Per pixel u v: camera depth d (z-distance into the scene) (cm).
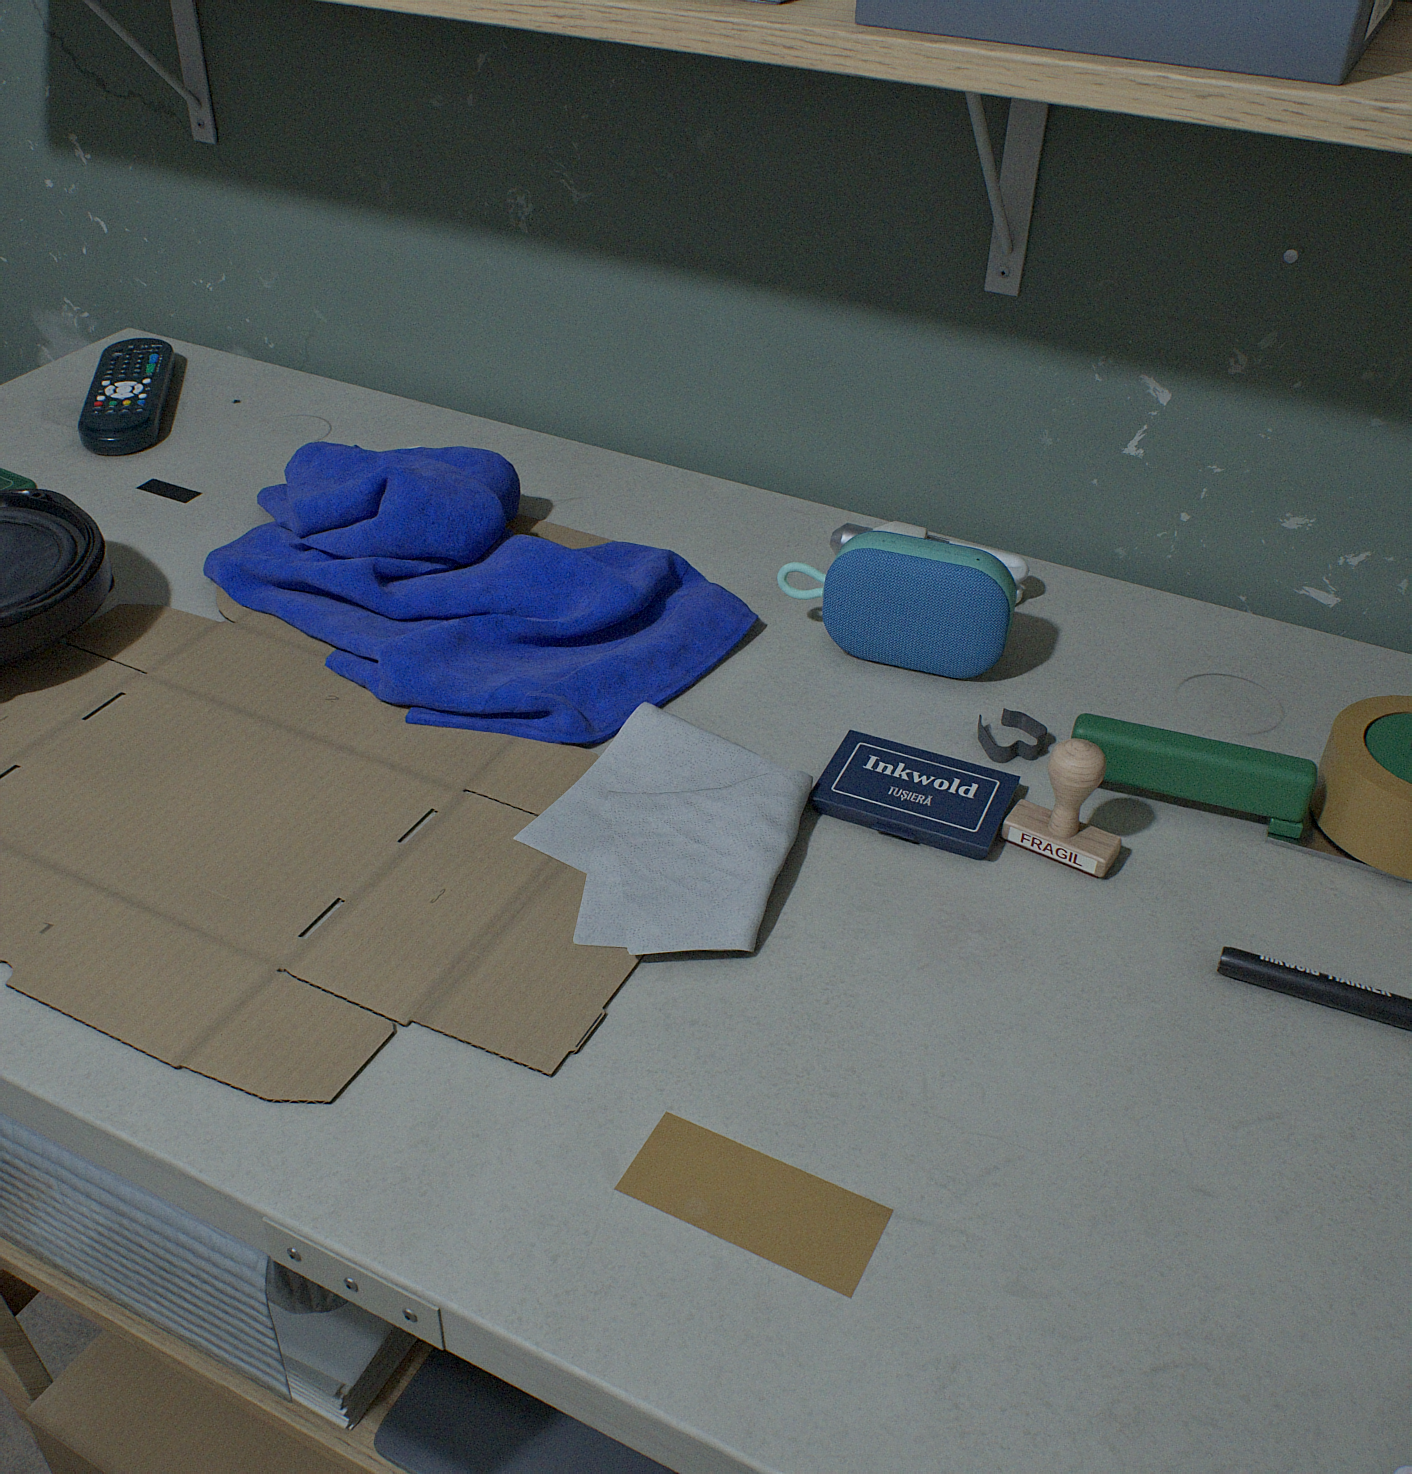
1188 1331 59.4
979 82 72.0
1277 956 76.3
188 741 88.8
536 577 98.4
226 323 137.4
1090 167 94.7
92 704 91.6
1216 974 75.2
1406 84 67.1
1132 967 75.5
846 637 96.0
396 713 91.4
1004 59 70.9
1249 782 82.2
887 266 104.5
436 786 85.8
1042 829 81.6
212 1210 65.6
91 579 92.8
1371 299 91.1
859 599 93.9
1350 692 95.5
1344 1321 59.9
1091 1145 66.6
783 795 82.2
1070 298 99.7
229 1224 65.5
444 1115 67.3
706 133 105.6
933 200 100.5
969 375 105.9
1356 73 68.6
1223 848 83.0
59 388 129.3
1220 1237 62.9
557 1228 62.7
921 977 74.7
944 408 108.1
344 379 134.2
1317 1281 61.3
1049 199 96.9
